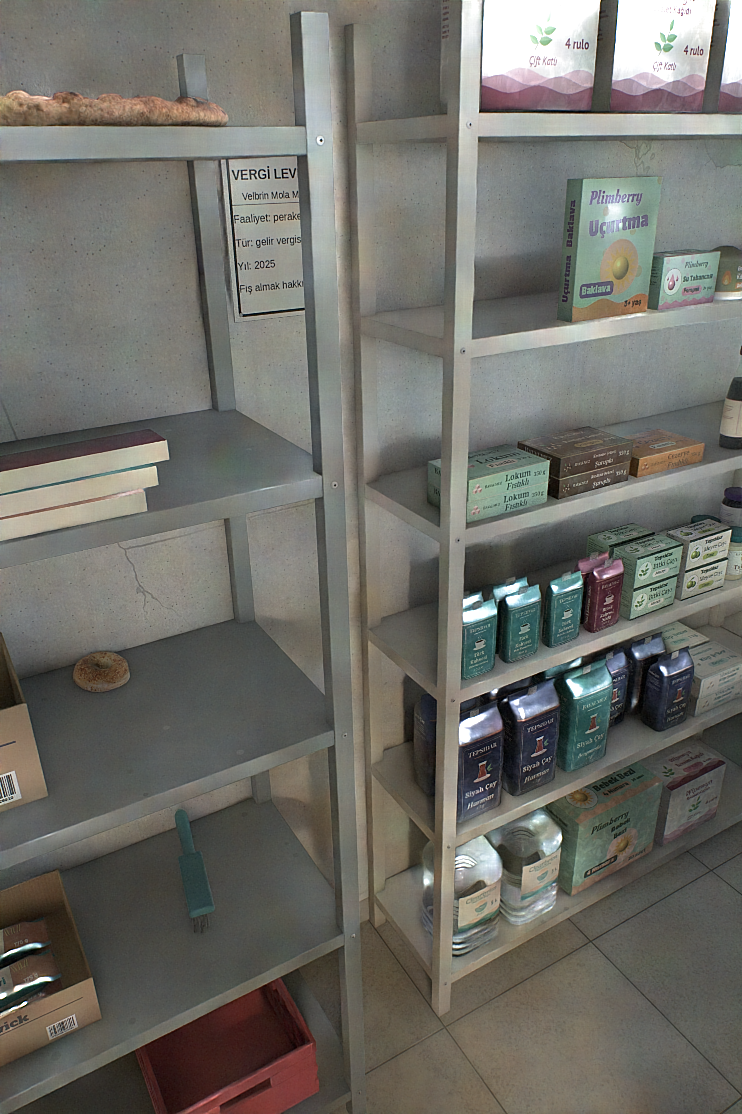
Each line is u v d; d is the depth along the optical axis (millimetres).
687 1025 1894
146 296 1325
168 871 1627
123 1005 1369
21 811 1145
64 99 857
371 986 2002
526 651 1646
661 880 2275
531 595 1605
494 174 1562
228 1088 1530
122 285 1300
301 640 1733
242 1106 1566
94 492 984
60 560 1410
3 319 1233
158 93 1228
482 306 1568
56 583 1422
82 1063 1283
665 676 1943
